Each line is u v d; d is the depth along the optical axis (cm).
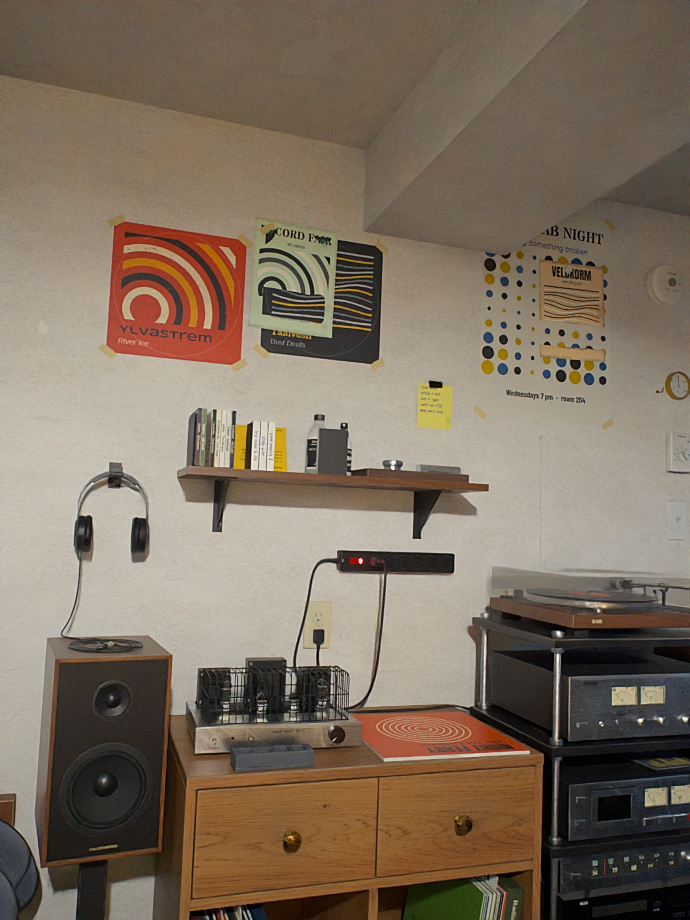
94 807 137.2
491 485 203.2
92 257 174.0
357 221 195.6
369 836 140.9
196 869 130.7
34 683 164.5
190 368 179.5
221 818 132.6
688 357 227.2
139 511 173.7
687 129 140.6
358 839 140.2
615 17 110.9
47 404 168.9
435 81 157.5
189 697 174.7
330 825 138.7
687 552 222.5
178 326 179.1
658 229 226.6
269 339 186.0
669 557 220.3
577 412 213.2
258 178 187.8
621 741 161.2
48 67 166.6
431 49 154.9
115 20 149.8
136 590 172.4
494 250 205.5
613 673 164.7
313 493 187.2
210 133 184.6
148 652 144.3
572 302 215.0
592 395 215.2
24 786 162.6
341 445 175.4
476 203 176.3
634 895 159.1
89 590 169.2
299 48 156.3
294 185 190.7
